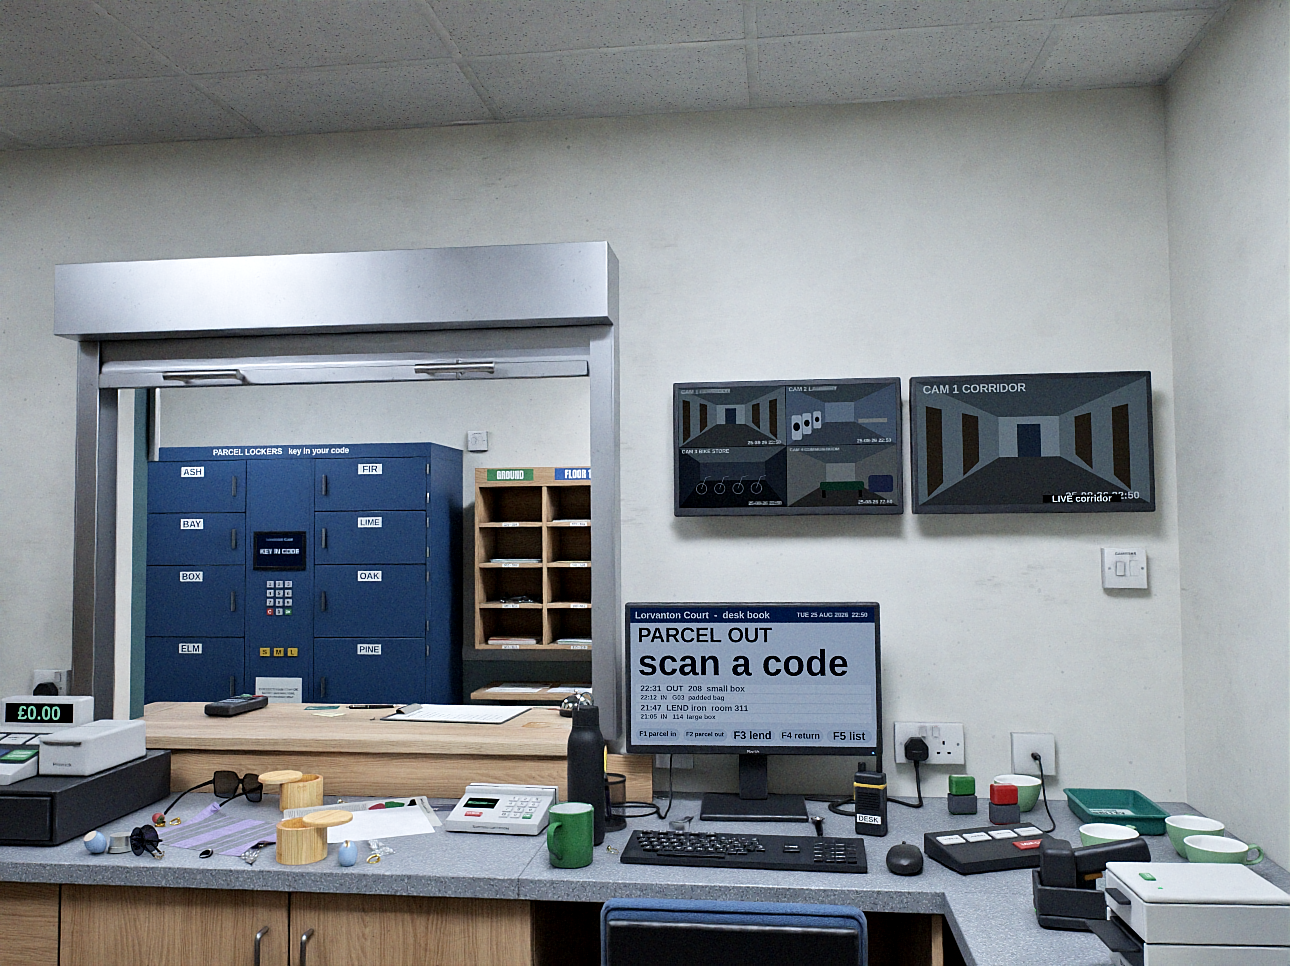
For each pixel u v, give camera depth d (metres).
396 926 1.845
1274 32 1.816
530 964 1.813
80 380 2.523
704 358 2.432
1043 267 2.349
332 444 4.389
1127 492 2.231
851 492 2.301
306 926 1.865
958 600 2.337
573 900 1.789
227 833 2.079
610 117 2.487
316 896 1.865
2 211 2.670
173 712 2.733
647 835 1.975
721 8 1.979
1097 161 2.345
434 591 4.352
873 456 2.299
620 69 2.238
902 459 2.366
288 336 2.476
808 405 2.322
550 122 2.505
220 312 2.397
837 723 2.212
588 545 4.685
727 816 2.137
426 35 2.078
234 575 4.412
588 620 4.669
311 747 2.372
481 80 2.287
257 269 2.391
